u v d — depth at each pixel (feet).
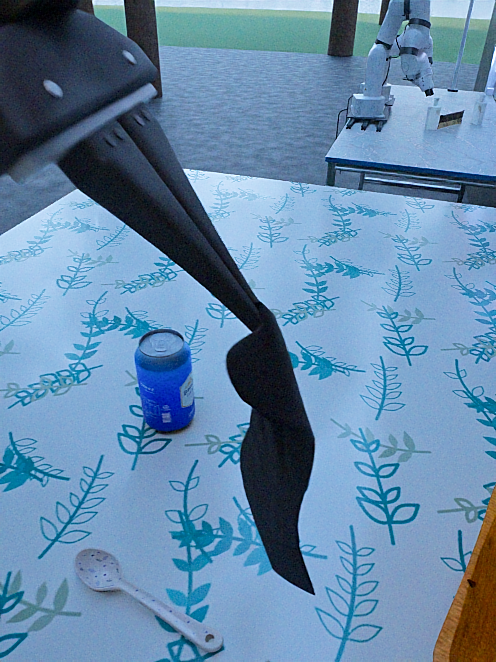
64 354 2.446
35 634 1.417
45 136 0.518
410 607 1.492
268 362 0.751
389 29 7.133
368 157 6.117
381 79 7.207
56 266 3.151
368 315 2.748
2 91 0.481
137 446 1.987
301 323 2.680
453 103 8.700
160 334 1.943
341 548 1.646
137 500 1.787
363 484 1.853
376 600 1.509
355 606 1.495
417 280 3.060
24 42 0.532
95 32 0.662
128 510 1.753
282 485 0.974
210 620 1.458
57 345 2.503
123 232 3.556
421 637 1.423
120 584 1.499
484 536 1.462
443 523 1.723
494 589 1.400
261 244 3.425
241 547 1.646
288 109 19.486
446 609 1.487
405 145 6.559
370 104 7.314
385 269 3.165
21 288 2.936
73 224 3.658
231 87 22.905
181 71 26.291
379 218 3.803
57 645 1.395
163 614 1.433
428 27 6.679
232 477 1.873
